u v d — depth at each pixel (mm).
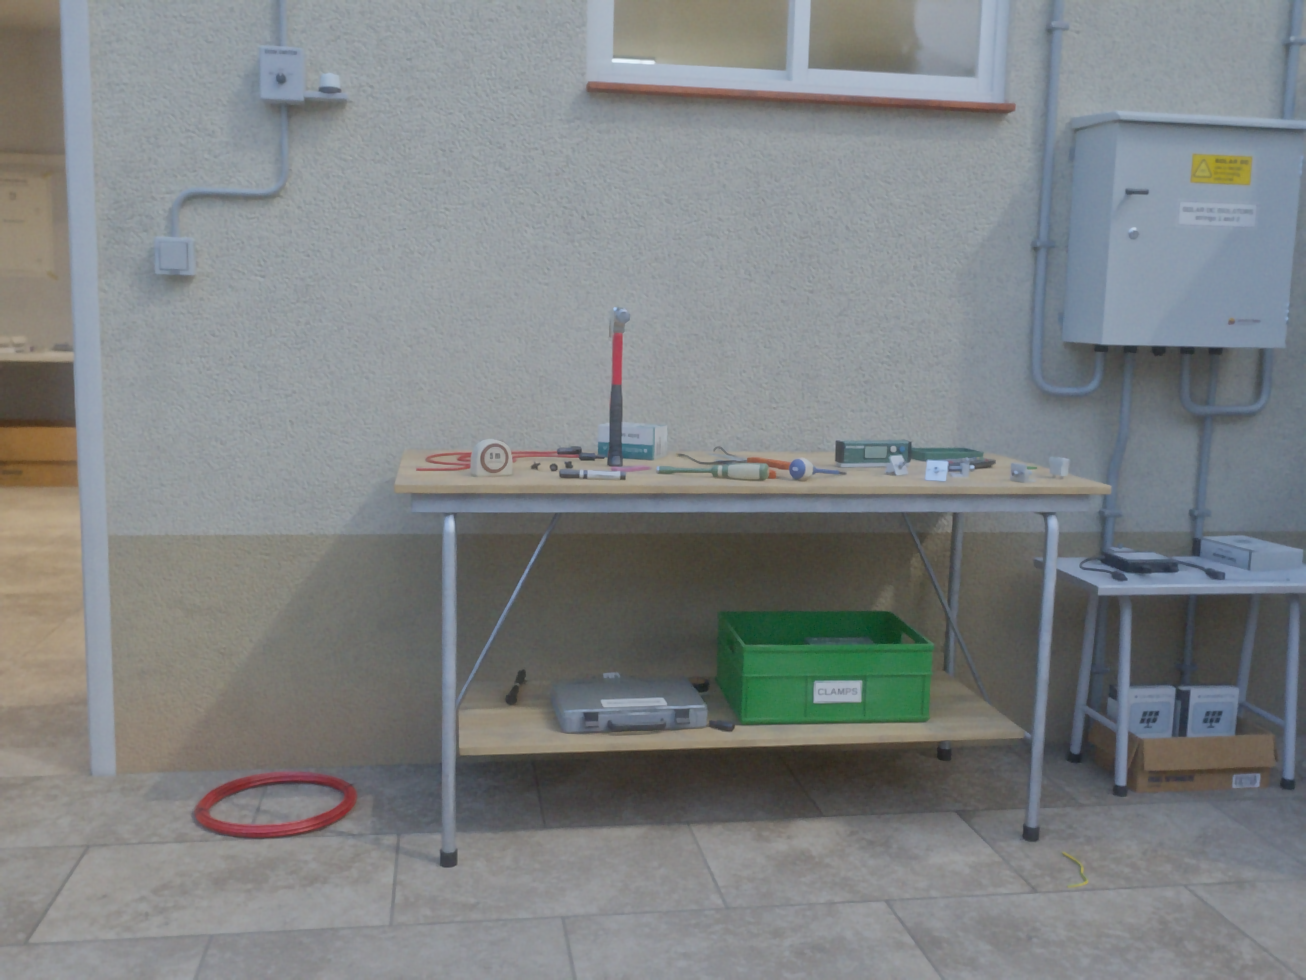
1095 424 3183
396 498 2937
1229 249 2958
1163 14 3059
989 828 2740
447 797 2466
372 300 2865
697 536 3063
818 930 2270
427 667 3005
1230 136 2919
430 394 2915
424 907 2319
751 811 2800
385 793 2849
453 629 2423
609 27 2938
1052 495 2577
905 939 2246
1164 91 3087
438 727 3030
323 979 2065
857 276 3033
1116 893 2446
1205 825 2786
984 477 2644
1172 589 2844
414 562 2964
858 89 3000
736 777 3000
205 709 2937
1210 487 3257
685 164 2931
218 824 2611
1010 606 3217
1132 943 2252
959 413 3122
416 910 2307
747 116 2938
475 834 2642
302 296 2840
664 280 2962
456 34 2812
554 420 2968
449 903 2337
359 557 2943
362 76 2794
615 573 3044
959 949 2215
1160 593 2841
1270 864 2594
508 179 2874
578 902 2353
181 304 2802
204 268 2799
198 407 2839
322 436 2891
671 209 2941
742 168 2953
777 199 2977
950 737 2651
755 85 2961
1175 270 2944
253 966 2100
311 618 2945
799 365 3042
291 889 2376
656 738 2567
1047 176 3044
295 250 2824
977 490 2518
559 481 2424
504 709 2725
